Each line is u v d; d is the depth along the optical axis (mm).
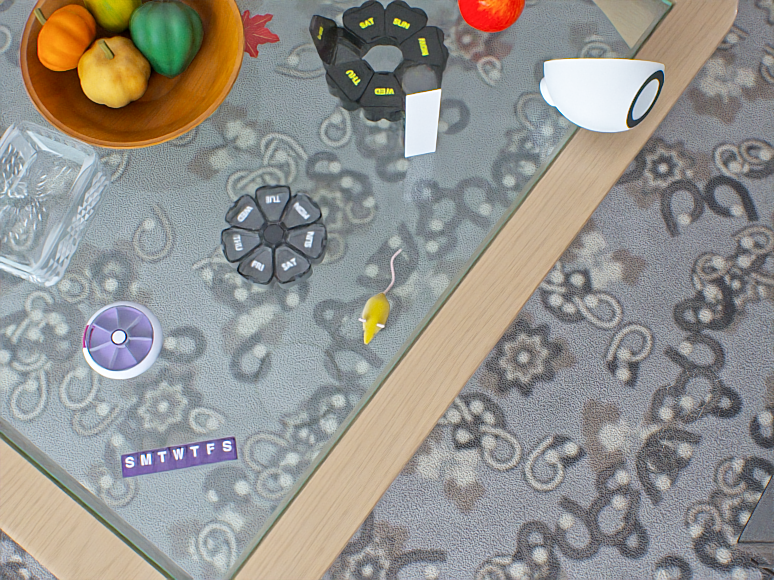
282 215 1036
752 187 1530
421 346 1014
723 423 1424
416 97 934
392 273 1034
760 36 1606
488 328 1018
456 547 1380
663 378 1445
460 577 1368
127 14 1052
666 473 1405
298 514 967
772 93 1576
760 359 1451
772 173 1536
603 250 1504
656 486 1400
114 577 952
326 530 962
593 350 1459
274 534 962
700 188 1530
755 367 1447
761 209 1519
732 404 1432
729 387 1439
